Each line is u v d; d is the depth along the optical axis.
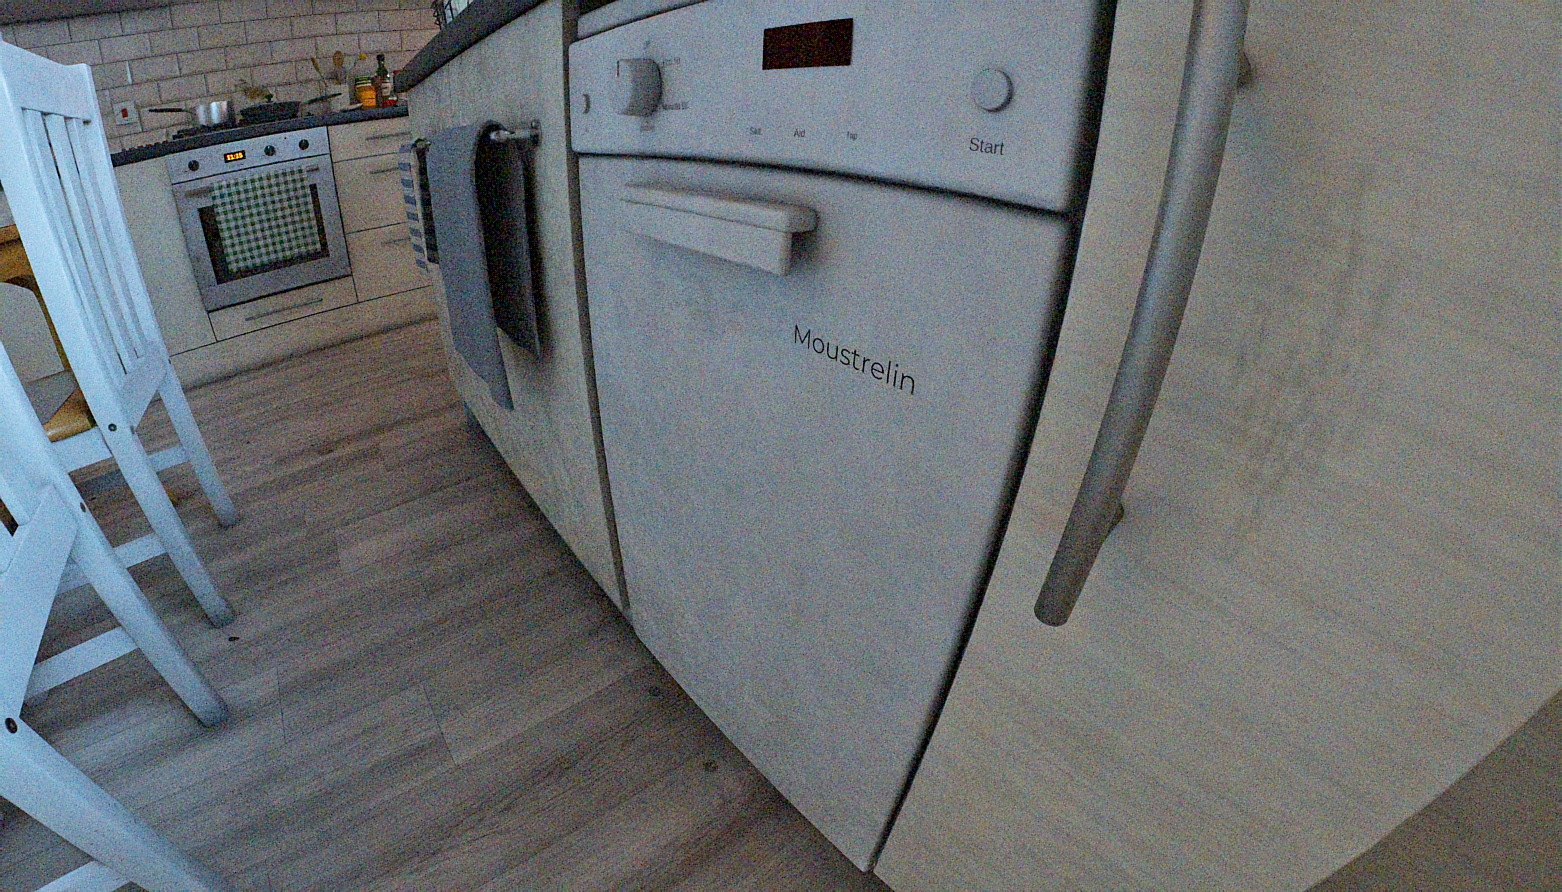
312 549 0.980
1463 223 0.094
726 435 0.416
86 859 0.388
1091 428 0.204
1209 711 0.192
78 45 1.138
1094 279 0.186
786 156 0.279
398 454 1.314
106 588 0.462
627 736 0.736
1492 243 0.090
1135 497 0.198
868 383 0.297
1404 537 0.125
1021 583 0.251
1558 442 0.087
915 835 0.388
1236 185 0.139
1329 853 0.156
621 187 0.377
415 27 2.049
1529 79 0.071
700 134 0.323
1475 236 0.093
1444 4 0.079
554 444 0.741
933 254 0.242
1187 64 0.108
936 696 0.335
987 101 0.189
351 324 1.998
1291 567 0.157
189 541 0.702
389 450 1.327
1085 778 0.250
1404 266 0.110
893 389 0.285
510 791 0.638
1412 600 0.126
